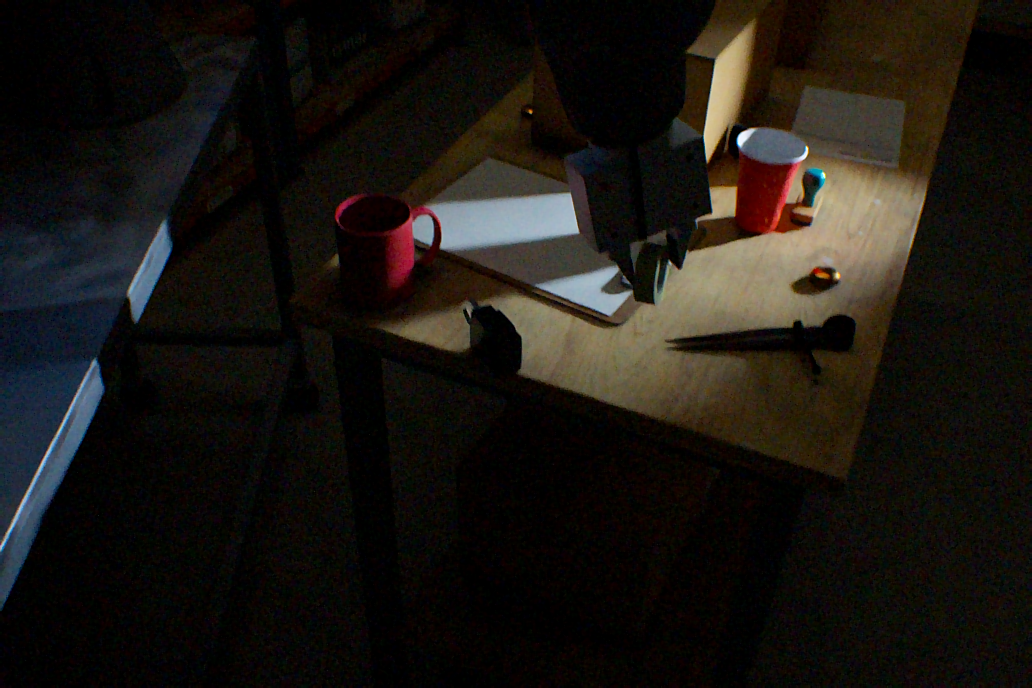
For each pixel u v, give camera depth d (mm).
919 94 1508
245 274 2463
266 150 1695
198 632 1678
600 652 1460
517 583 1505
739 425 950
